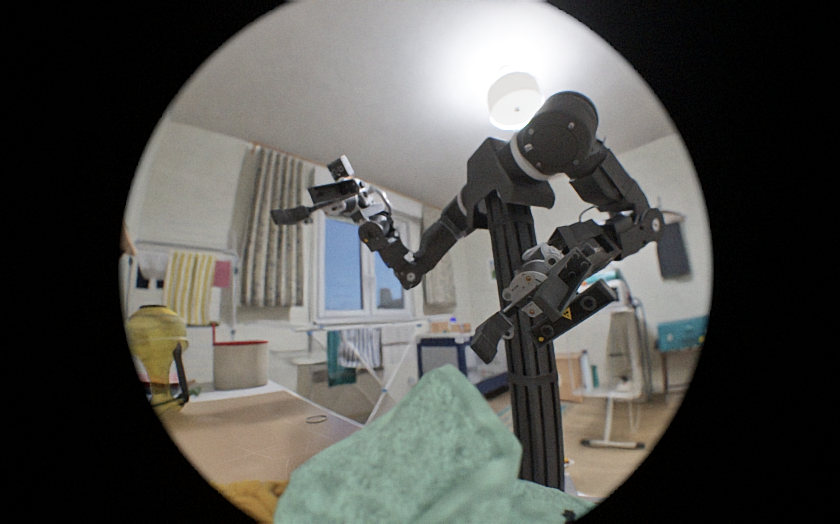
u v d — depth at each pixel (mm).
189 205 1694
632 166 2467
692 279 2008
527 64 1559
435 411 124
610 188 374
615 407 2023
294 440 274
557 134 347
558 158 374
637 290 2378
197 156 1772
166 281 1062
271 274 1872
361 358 1691
